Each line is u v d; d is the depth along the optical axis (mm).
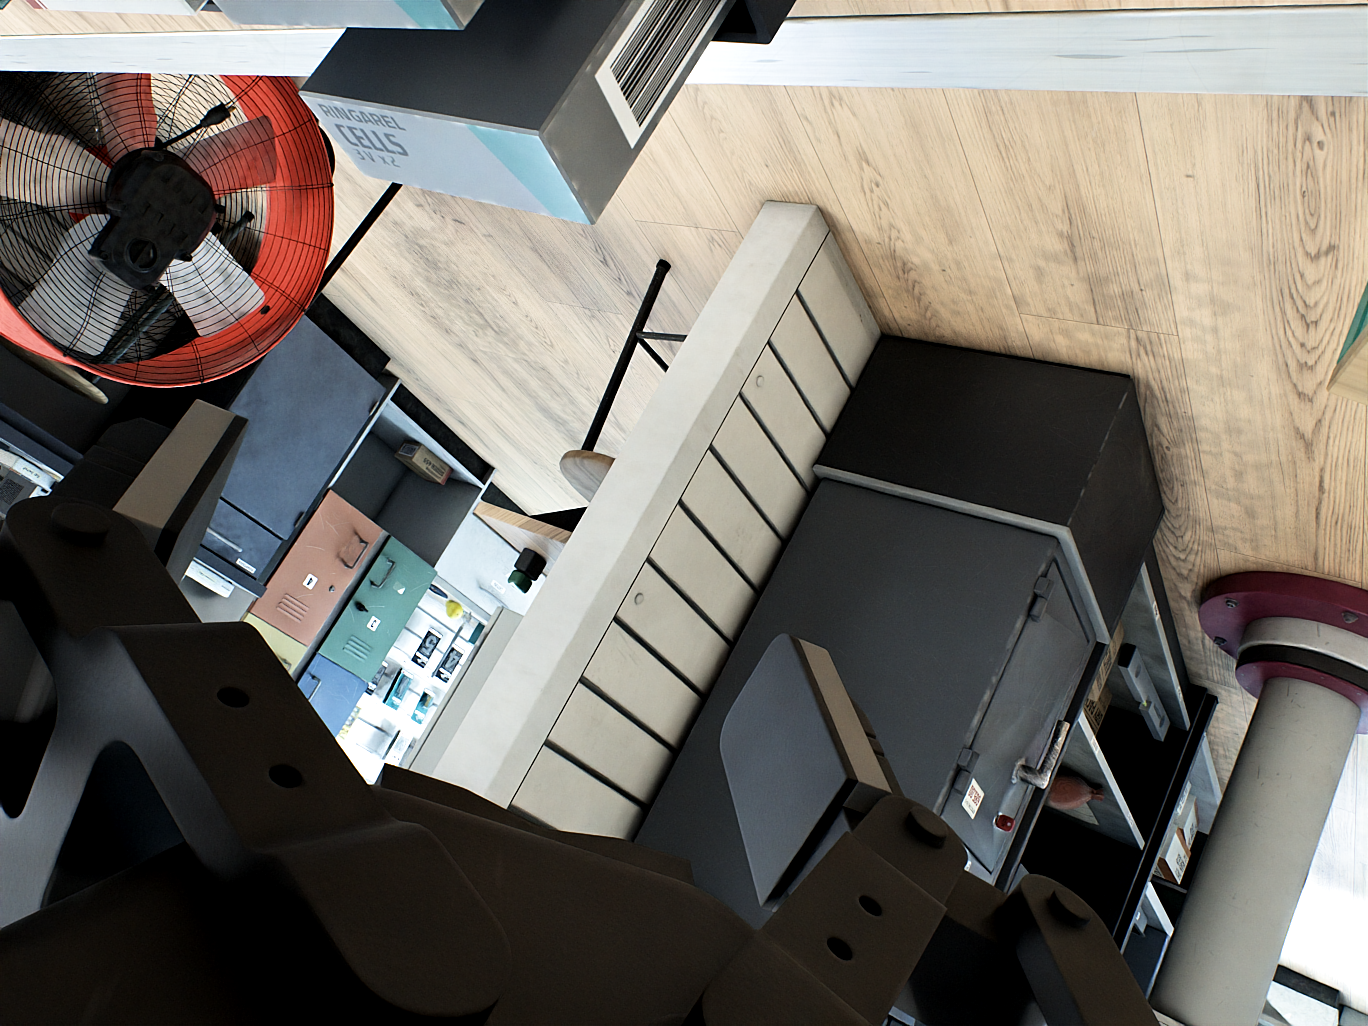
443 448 4125
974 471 1845
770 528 1948
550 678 1594
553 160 217
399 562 4066
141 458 135
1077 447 1786
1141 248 1555
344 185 2695
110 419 3536
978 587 1754
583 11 224
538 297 2714
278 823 81
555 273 2549
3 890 101
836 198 1794
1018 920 133
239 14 227
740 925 106
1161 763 2766
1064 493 1756
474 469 4305
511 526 1824
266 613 3689
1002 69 270
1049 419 1832
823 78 303
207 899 80
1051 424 1826
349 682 4016
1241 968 1978
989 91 1440
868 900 109
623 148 232
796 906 102
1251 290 1522
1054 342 1847
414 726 4931
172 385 2062
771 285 1787
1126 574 2023
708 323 1805
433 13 194
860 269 1937
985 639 1707
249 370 3331
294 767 86
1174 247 1522
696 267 2209
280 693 93
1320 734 2104
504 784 1570
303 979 73
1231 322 1597
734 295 1811
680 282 2296
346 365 3558
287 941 74
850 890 108
